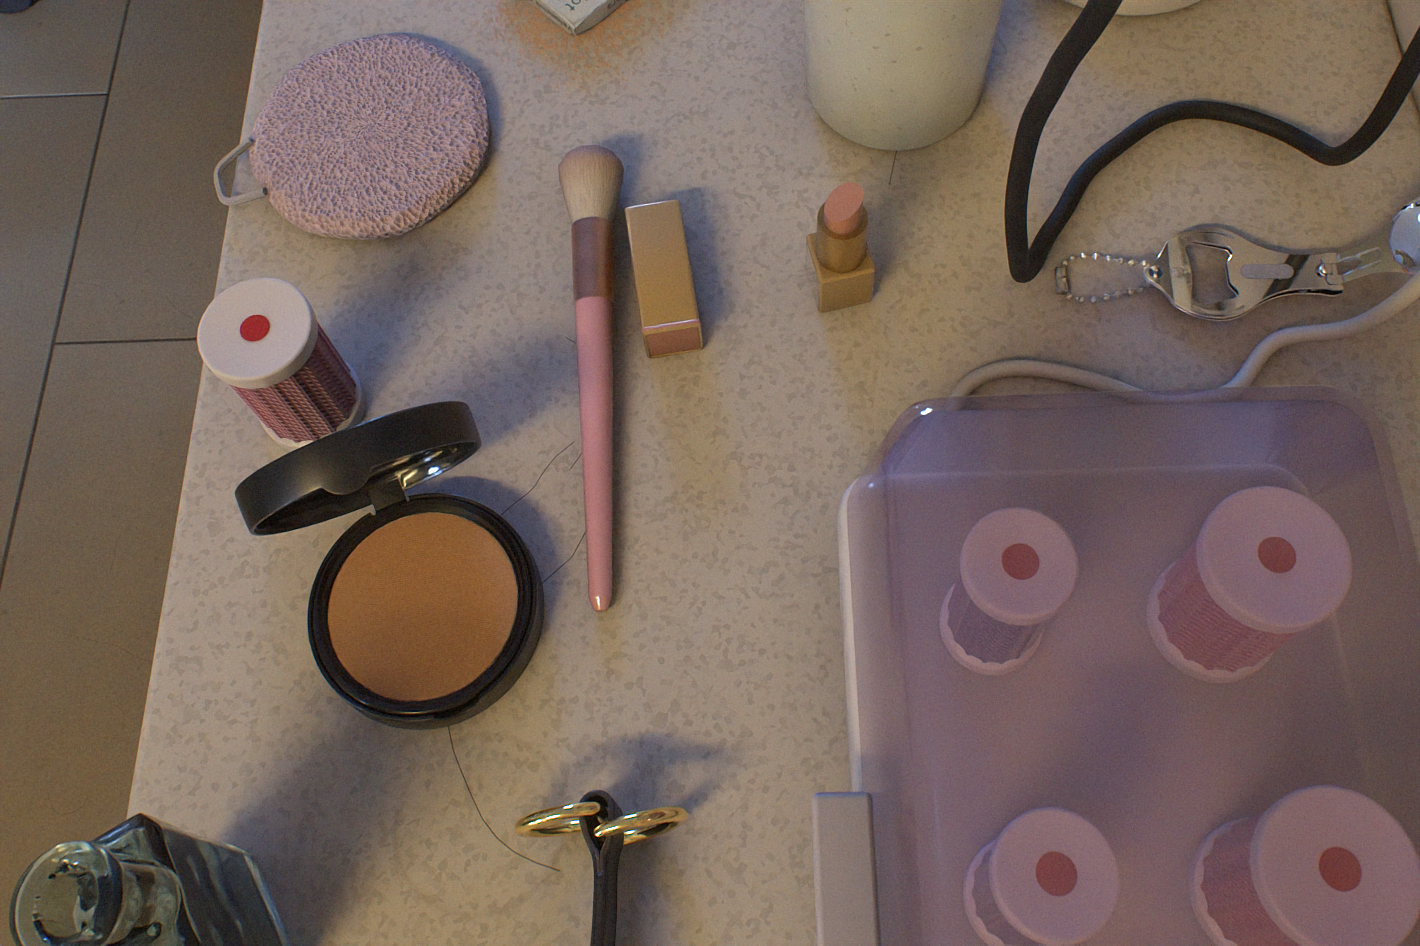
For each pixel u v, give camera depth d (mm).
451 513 450
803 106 527
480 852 413
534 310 494
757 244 501
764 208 508
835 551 449
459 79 528
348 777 425
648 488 462
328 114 524
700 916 403
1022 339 479
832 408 471
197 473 472
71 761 1221
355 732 431
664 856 410
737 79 534
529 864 411
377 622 434
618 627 442
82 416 1370
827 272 468
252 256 509
